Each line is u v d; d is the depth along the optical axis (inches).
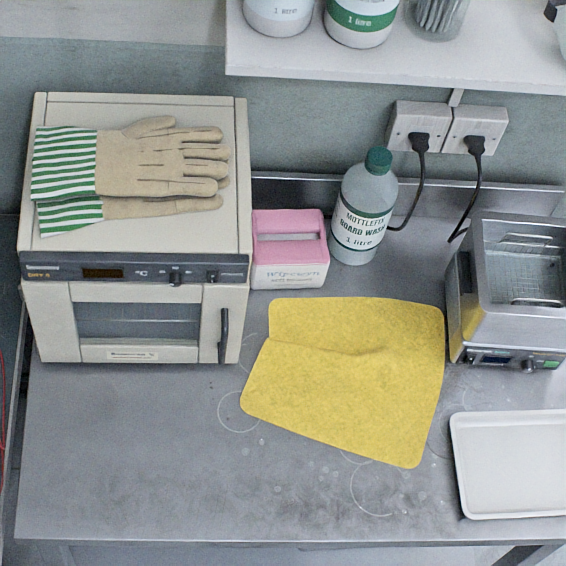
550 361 56.51
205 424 54.12
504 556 64.26
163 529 50.82
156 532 50.69
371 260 60.92
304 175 59.30
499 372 57.86
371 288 59.87
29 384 54.13
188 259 45.79
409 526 52.38
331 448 54.22
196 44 50.05
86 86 52.60
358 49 43.19
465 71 43.25
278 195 60.55
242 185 48.23
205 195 46.81
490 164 59.93
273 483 52.81
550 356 55.98
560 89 43.74
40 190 45.72
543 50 44.57
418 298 59.88
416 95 54.07
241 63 41.97
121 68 51.45
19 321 57.78
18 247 45.03
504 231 55.50
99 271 45.85
